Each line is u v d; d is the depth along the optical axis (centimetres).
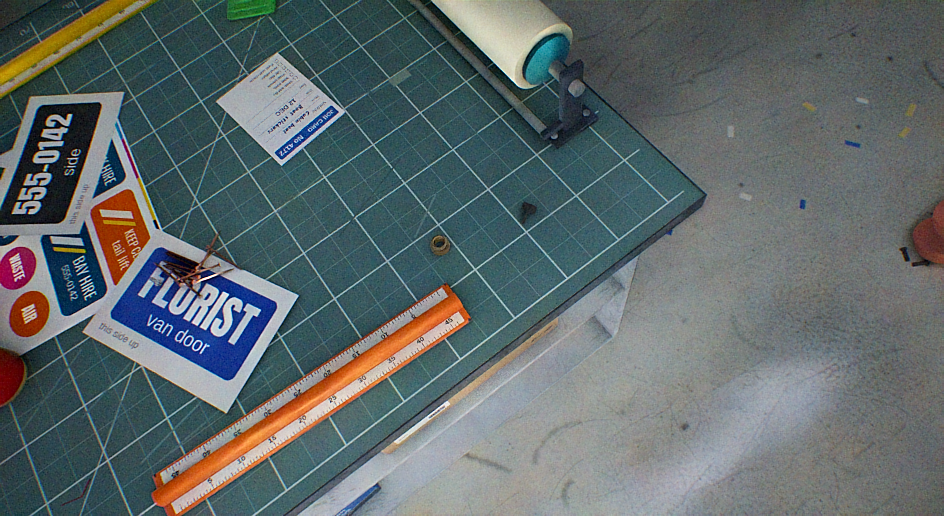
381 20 120.2
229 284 101.5
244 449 88.6
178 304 101.4
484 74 107.5
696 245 189.1
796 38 213.9
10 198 114.2
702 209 193.4
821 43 211.8
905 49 206.7
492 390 130.7
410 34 117.9
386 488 161.3
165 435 93.0
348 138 110.2
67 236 109.5
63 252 108.3
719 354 175.5
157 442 92.7
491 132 106.9
